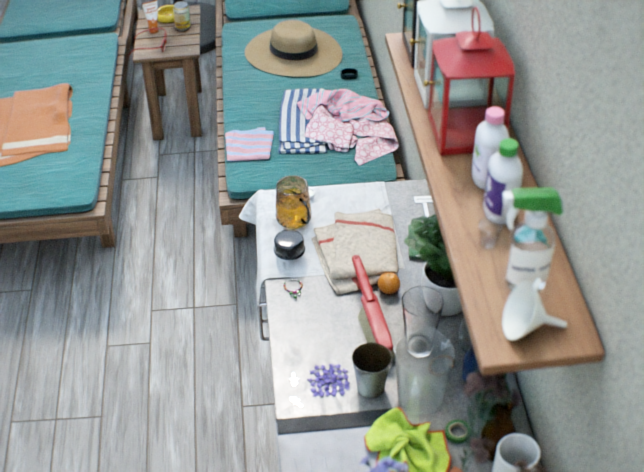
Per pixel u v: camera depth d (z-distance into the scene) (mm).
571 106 1520
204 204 3677
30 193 3158
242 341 3150
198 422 2901
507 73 1694
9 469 2761
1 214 3108
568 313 1498
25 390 2993
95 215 3133
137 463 2785
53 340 3156
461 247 1617
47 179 3214
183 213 3639
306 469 1832
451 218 1673
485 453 1455
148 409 2941
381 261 2215
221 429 2881
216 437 2858
